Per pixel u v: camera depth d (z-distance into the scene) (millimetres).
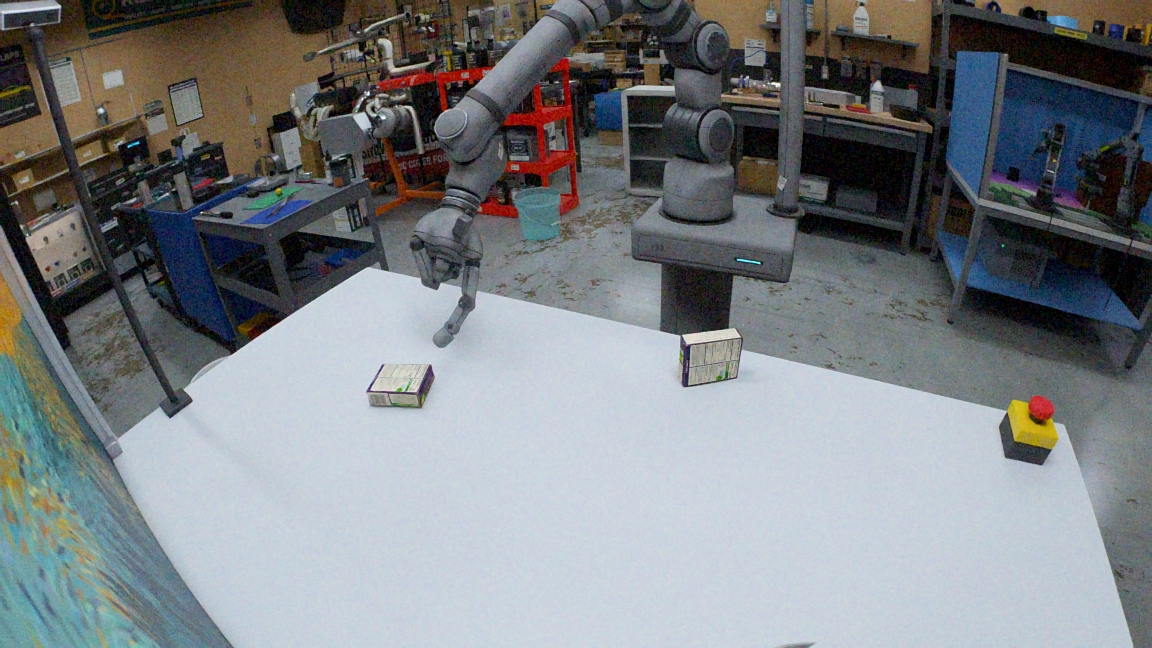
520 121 3302
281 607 421
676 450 609
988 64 1583
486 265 3062
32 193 3563
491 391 734
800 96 886
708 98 894
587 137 6246
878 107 2659
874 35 2629
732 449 600
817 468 554
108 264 565
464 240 718
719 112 902
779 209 1026
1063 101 1852
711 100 900
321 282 1714
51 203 3813
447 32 9388
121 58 4107
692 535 499
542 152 3326
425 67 3475
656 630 407
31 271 2278
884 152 3116
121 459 598
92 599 139
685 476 572
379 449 637
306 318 966
